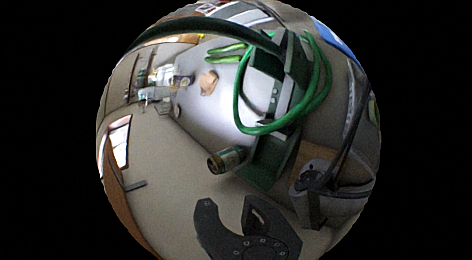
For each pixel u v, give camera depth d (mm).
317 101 182
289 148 248
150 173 323
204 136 530
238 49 286
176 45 1259
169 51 1245
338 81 140
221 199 331
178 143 551
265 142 317
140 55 700
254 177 293
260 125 228
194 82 497
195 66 468
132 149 380
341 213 56
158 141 516
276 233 60
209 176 411
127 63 473
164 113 871
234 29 51
